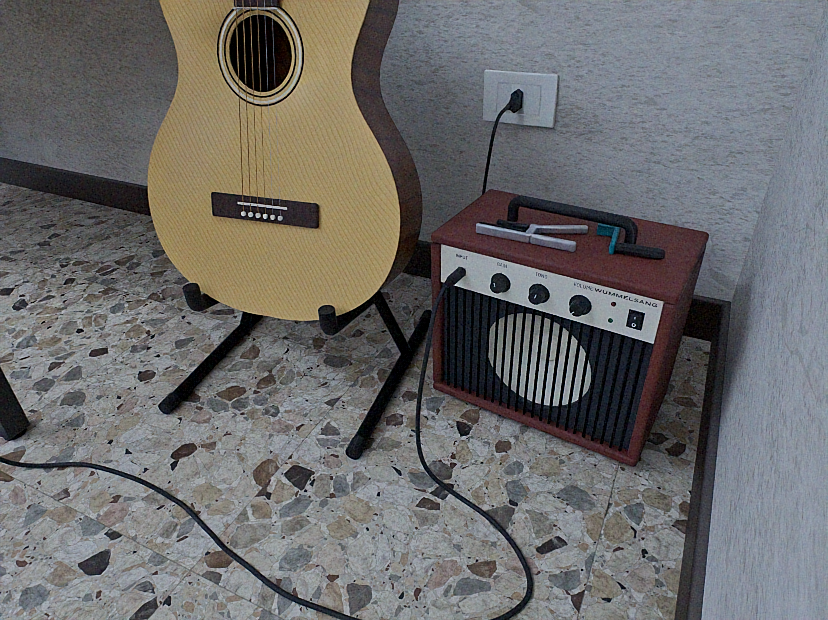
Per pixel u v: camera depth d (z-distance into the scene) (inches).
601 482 29.42
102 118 54.91
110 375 37.62
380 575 25.60
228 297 32.76
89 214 59.01
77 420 34.26
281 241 30.59
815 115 23.01
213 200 30.79
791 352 17.00
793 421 14.87
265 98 28.41
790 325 18.04
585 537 26.86
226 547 26.72
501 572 25.55
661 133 34.13
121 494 29.68
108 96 53.07
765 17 29.32
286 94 28.01
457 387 34.26
